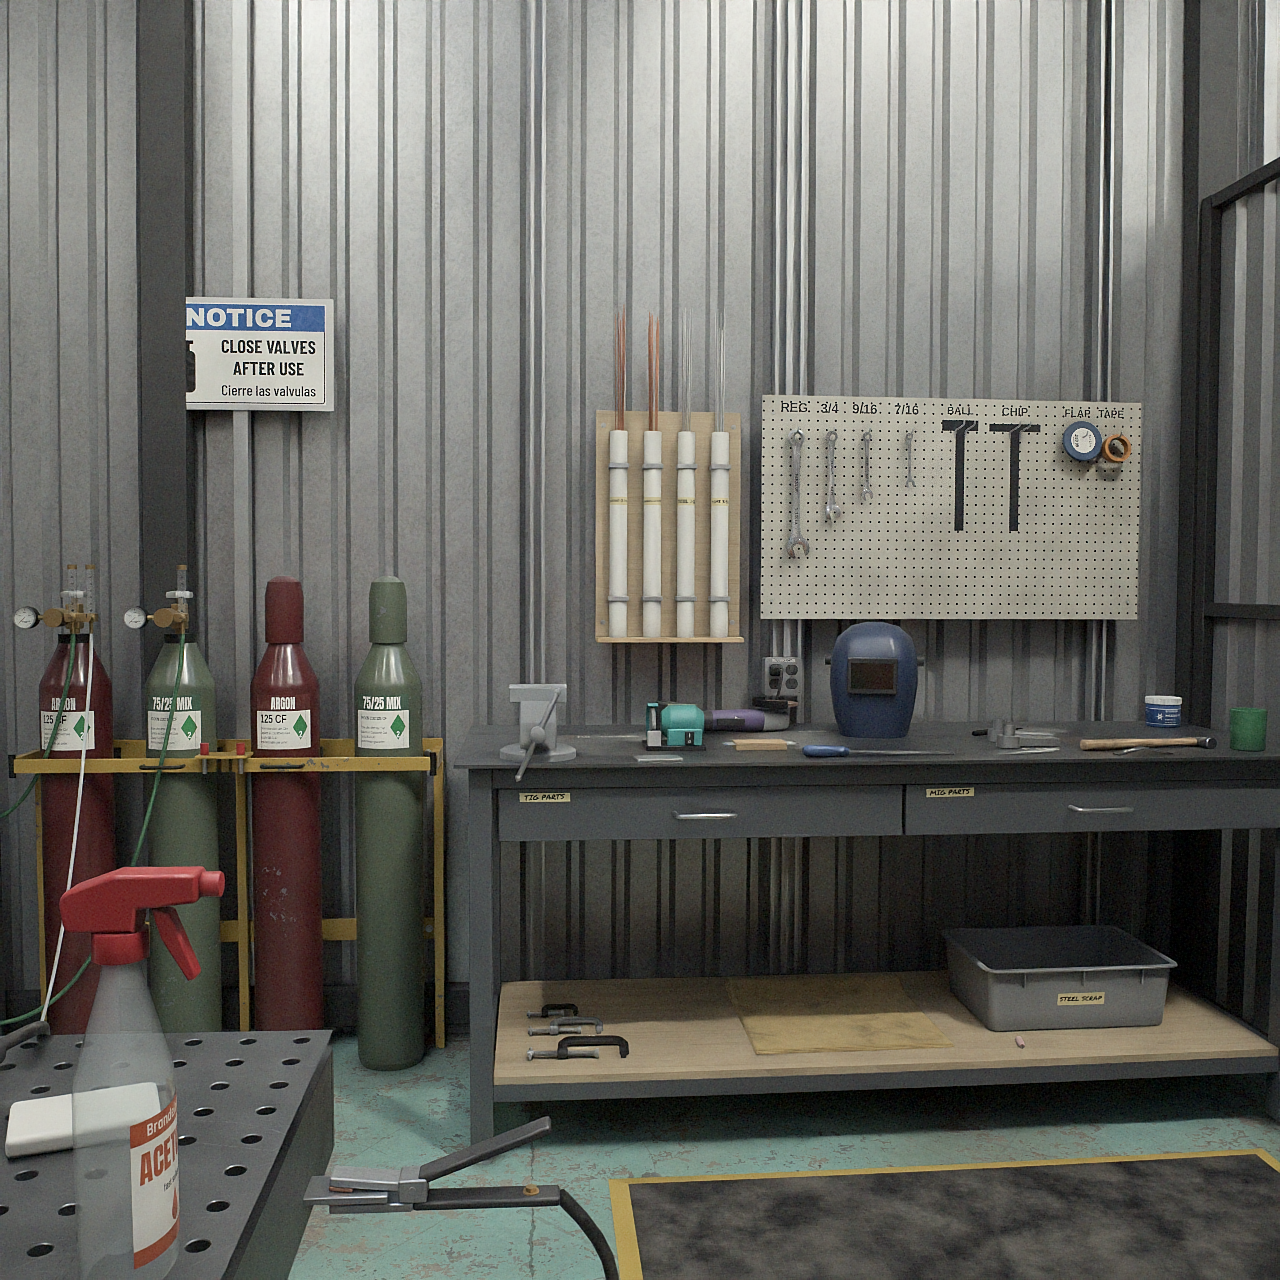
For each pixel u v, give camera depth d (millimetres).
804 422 3291
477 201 3296
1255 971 3211
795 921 3380
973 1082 2698
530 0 3288
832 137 3355
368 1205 992
